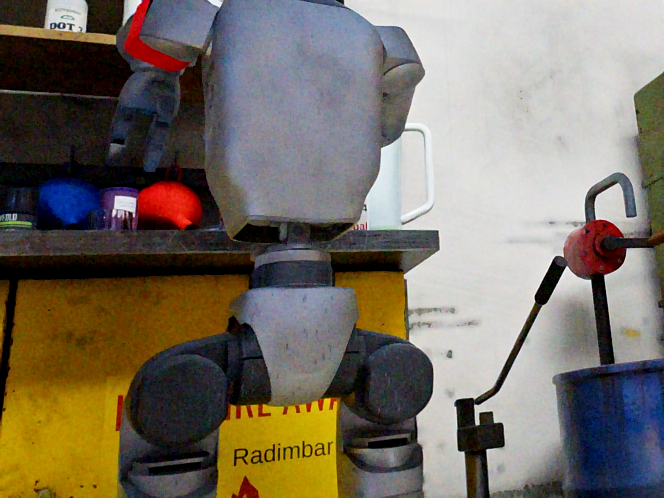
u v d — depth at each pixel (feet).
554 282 5.071
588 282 7.259
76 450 3.667
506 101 7.517
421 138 7.009
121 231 3.743
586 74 8.036
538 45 7.895
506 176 7.252
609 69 8.186
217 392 2.888
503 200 7.158
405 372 3.265
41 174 5.419
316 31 3.443
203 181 5.861
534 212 7.255
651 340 7.345
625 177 6.425
